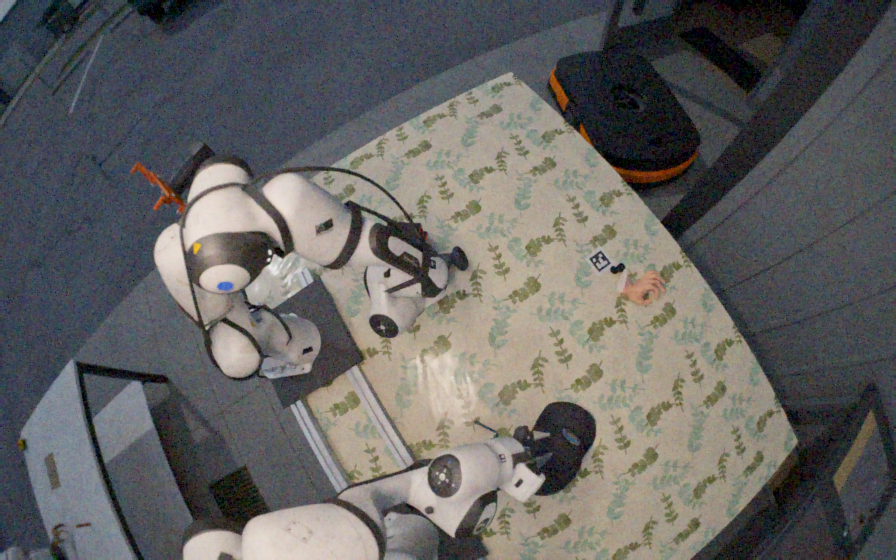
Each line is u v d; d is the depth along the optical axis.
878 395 0.666
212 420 1.742
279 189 0.424
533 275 1.020
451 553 0.751
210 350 0.558
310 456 1.657
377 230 0.555
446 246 1.069
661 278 0.952
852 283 0.755
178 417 1.755
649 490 0.794
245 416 1.743
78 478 0.887
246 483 1.614
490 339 0.973
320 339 0.959
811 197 0.814
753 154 0.974
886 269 0.585
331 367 0.934
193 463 1.655
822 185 0.747
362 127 2.302
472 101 1.247
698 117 2.153
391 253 0.579
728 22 2.605
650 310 0.957
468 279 1.031
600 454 0.846
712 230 1.404
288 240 0.443
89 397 1.827
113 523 0.823
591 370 0.921
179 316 1.976
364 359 0.981
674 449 0.823
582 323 0.964
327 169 0.503
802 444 1.258
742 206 1.160
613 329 0.951
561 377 0.923
